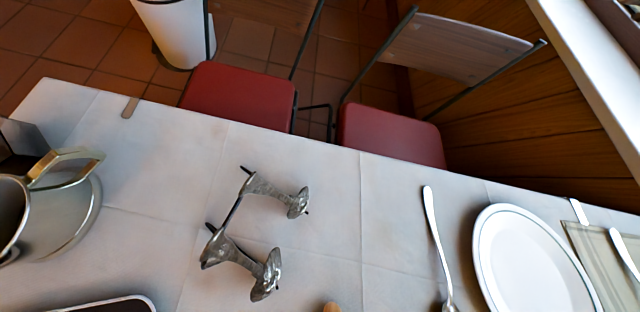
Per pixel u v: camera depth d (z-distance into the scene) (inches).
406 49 24.67
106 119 14.57
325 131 45.56
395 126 29.36
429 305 12.15
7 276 10.48
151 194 12.88
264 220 13.02
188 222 12.47
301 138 15.82
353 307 11.66
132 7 54.44
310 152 15.38
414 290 12.38
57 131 13.81
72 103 14.77
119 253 11.43
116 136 14.15
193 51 42.24
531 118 26.65
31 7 50.43
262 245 12.42
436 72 26.47
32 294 10.31
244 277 11.65
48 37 47.29
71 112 14.48
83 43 47.78
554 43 25.12
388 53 25.23
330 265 12.41
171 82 46.14
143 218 12.27
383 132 28.68
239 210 13.10
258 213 13.16
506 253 13.73
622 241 15.02
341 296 11.82
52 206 9.50
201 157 14.24
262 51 53.40
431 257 13.28
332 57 55.55
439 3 46.62
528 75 27.98
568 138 23.19
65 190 10.42
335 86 51.40
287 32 57.59
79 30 49.23
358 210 13.99
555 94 25.14
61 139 13.63
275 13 25.45
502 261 13.49
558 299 12.92
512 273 13.25
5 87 41.03
